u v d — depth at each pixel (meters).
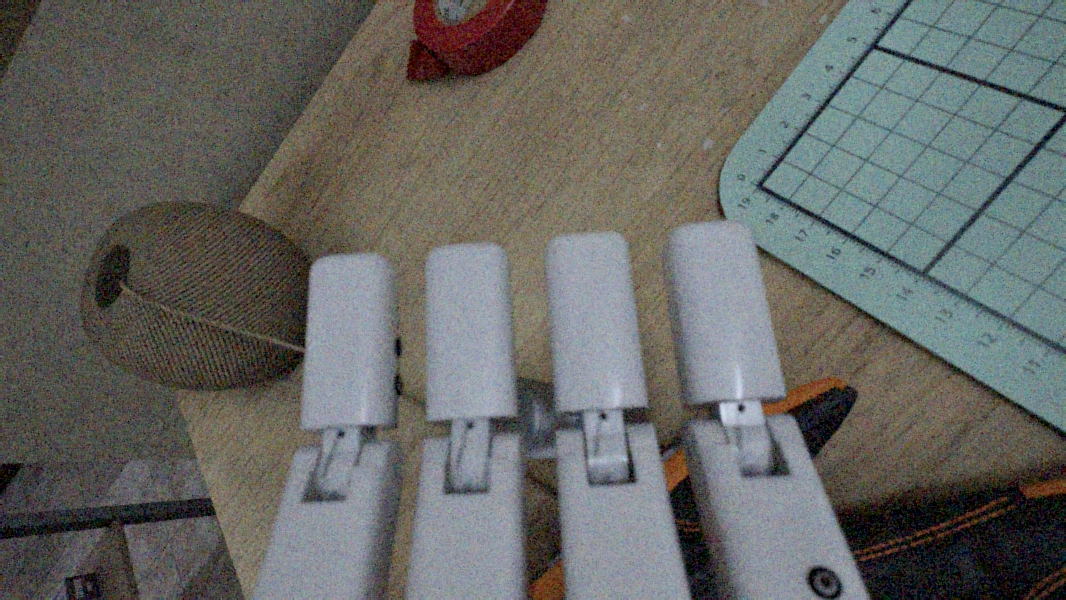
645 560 0.065
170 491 1.819
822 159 0.158
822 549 0.063
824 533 0.065
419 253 0.240
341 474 0.079
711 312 0.080
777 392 0.076
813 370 0.150
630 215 0.189
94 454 0.416
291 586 0.067
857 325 0.147
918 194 0.144
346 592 0.066
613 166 0.197
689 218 0.178
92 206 0.303
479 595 0.064
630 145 0.195
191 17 0.274
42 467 2.378
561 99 0.216
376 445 0.082
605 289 0.082
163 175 0.315
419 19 0.244
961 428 0.131
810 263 0.154
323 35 0.316
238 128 0.322
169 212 0.215
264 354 0.232
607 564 0.065
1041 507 0.105
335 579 0.067
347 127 0.287
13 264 0.299
